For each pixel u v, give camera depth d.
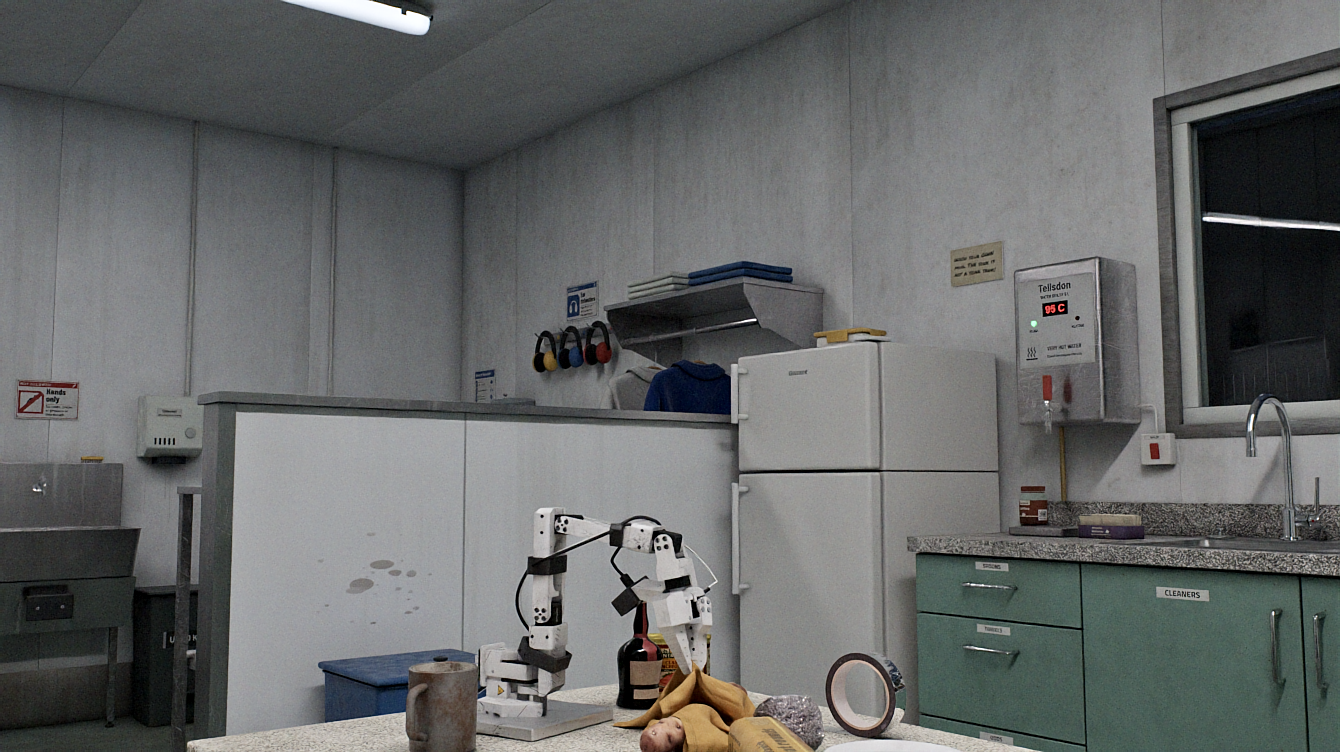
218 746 1.355
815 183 4.341
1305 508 2.903
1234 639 2.466
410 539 3.040
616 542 1.435
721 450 3.735
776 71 4.542
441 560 3.091
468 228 6.451
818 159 4.335
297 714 2.823
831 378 3.361
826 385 3.375
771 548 3.519
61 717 5.076
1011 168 3.662
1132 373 3.251
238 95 5.245
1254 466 3.023
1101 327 3.172
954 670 3.026
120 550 4.856
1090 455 3.394
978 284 3.737
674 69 4.926
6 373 5.039
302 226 5.916
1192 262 3.205
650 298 4.437
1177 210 3.246
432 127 5.722
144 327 5.406
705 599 1.431
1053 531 3.095
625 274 5.260
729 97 4.756
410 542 3.039
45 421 5.121
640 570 3.500
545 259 5.802
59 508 5.049
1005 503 3.613
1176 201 3.250
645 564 3.513
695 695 1.428
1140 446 3.274
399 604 3.008
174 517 5.430
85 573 4.775
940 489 3.417
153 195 5.473
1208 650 2.508
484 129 5.756
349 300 6.046
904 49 4.035
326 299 5.968
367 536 2.966
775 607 3.491
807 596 3.390
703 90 4.891
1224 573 2.490
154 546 5.366
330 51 4.714
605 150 5.439
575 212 5.611
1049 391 3.218
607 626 3.410
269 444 2.826
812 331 4.230
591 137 5.537
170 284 5.492
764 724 1.174
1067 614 2.778
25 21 4.402
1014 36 3.680
